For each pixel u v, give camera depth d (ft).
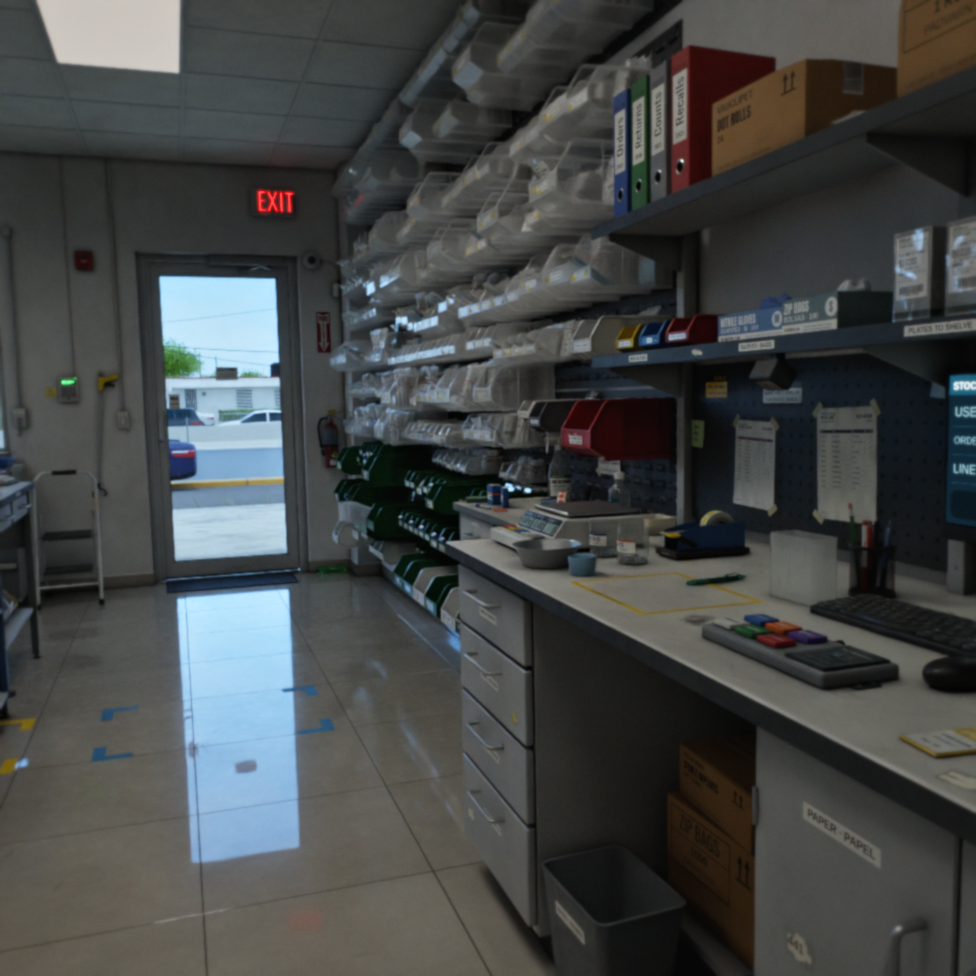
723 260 8.132
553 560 6.726
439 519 15.357
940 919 3.016
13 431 20.824
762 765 3.916
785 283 7.333
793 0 7.065
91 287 21.070
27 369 20.803
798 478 7.190
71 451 21.242
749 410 7.757
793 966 3.782
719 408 8.182
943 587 5.860
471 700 7.920
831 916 3.537
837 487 6.762
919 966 3.115
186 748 11.551
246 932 7.510
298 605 19.533
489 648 7.374
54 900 8.057
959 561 5.626
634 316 8.752
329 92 16.814
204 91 16.622
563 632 6.686
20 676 14.791
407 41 14.495
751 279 7.757
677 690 7.036
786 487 7.338
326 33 14.114
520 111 12.465
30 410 20.896
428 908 7.809
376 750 11.356
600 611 5.400
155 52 14.630
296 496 23.433
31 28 13.702
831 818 3.506
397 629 17.318
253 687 13.970
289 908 7.853
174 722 12.504
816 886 3.614
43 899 8.077
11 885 8.325
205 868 8.558
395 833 9.172
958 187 5.403
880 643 4.596
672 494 9.150
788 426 7.275
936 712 3.600
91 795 10.215
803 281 7.124
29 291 20.676
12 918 7.787
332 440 22.715
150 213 21.326
